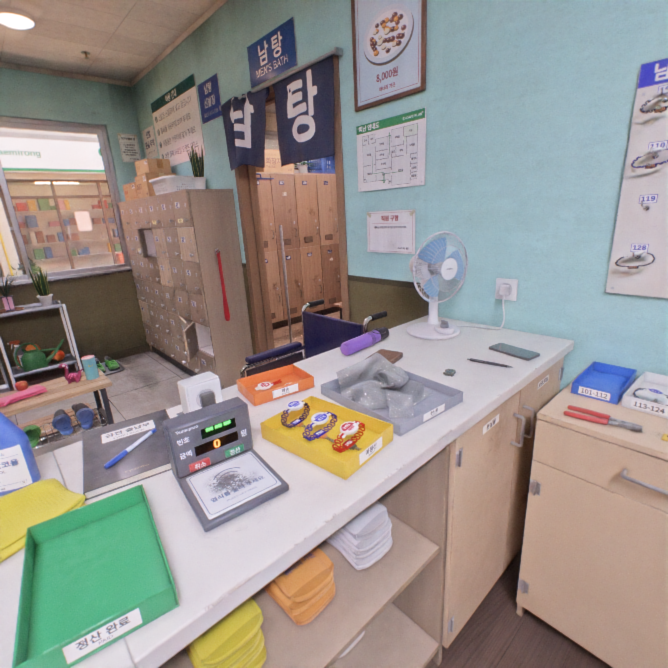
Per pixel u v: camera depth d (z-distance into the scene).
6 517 0.676
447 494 1.035
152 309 3.863
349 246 2.124
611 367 1.311
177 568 0.575
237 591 0.543
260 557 0.585
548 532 1.176
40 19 2.562
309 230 4.928
